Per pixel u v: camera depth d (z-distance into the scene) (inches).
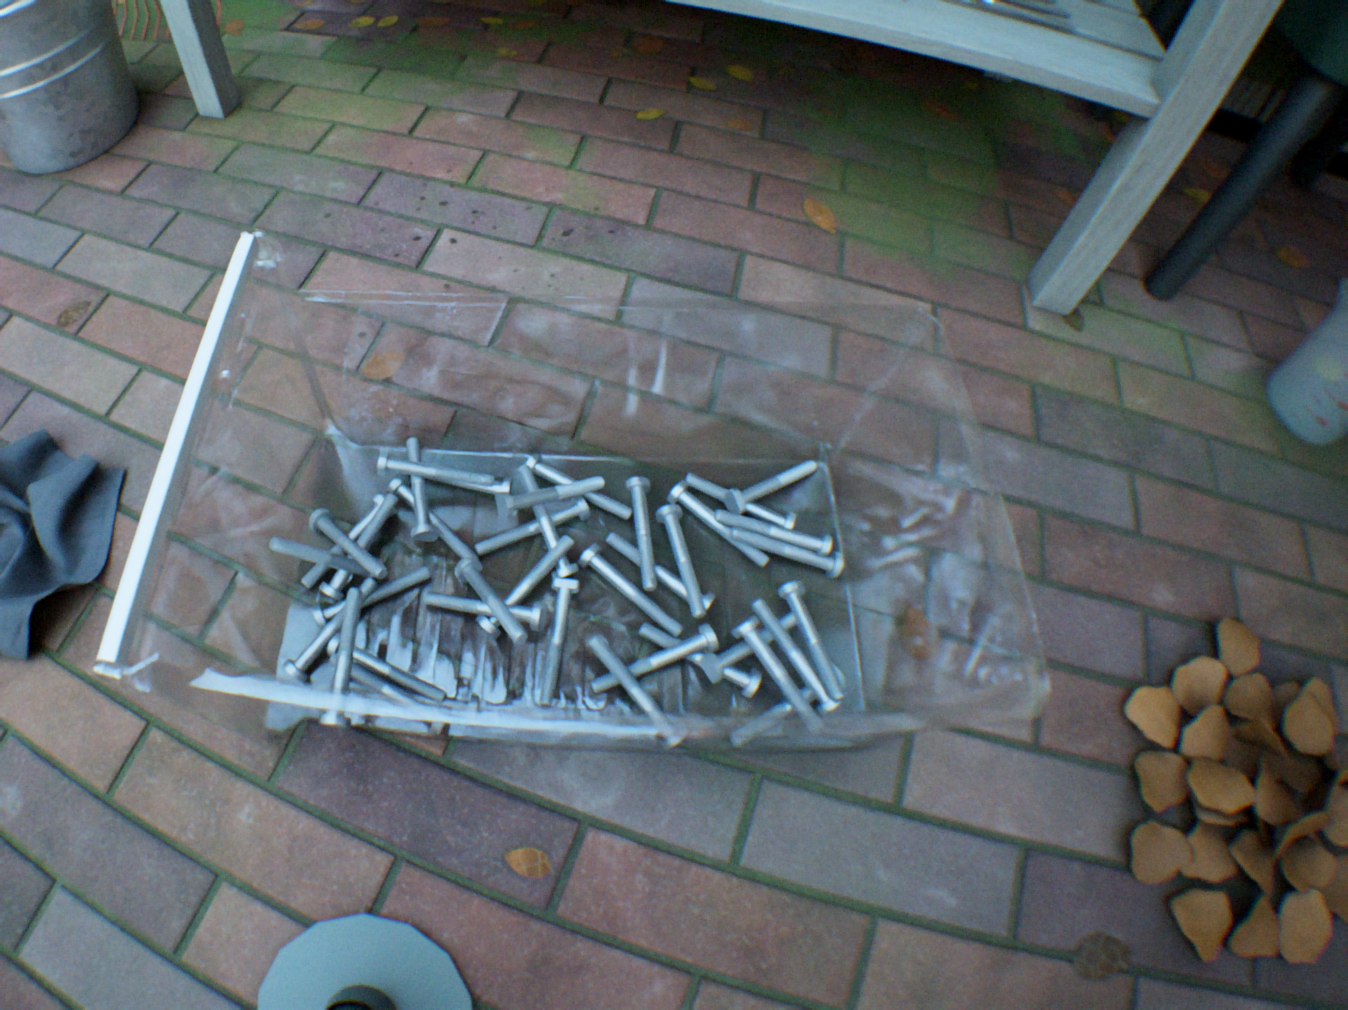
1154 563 17.61
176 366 28.47
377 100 38.43
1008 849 13.89
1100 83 18.16
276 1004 14.29
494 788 17.70
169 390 27.74
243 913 16.09
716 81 36.48
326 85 40.06
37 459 25.64
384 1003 13.62
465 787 17.78
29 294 32.28
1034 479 20.42
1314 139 24.98
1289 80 25.68
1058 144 30.68
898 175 30.44
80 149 37.55
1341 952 9.00
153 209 34.94
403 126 36.60
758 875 15.21
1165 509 18.57
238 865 16.94
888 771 16.03
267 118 38.69
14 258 34.35
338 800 17.90
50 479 24.05
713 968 13.85
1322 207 25.44
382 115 37.46
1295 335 21.31
